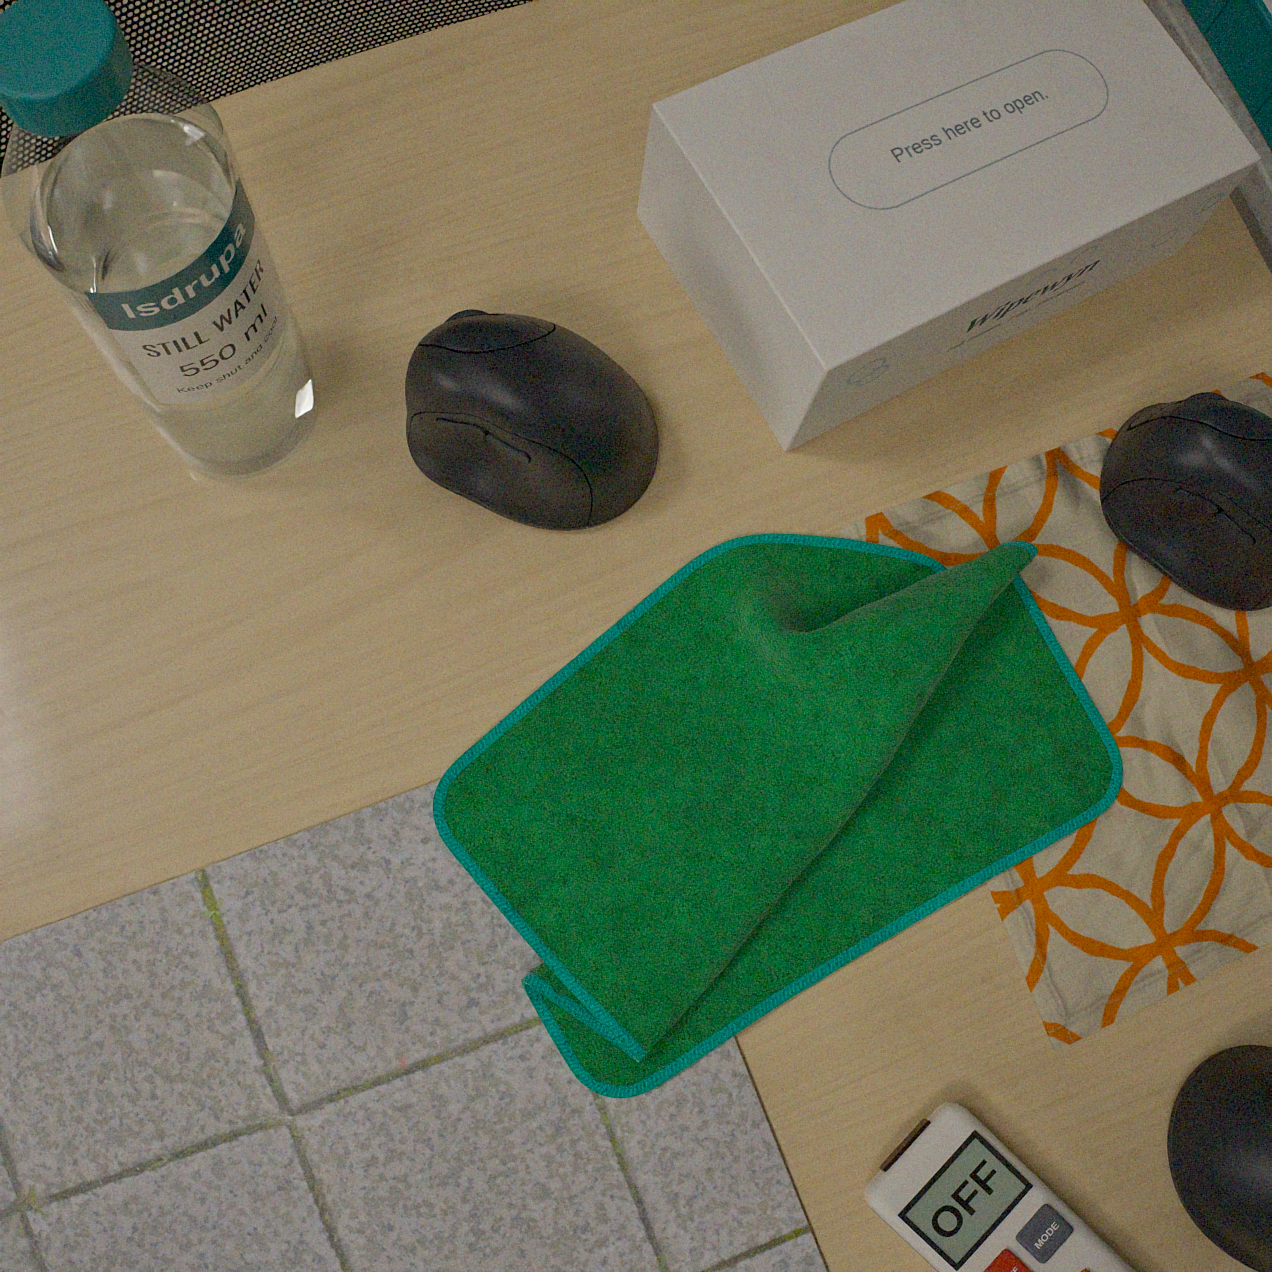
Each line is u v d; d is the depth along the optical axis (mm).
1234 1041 470
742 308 471
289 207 517
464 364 436
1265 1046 464
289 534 489
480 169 526
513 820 468
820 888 471
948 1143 441
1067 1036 467
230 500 491
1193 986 474
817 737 470
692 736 480
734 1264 441
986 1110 460
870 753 464
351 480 495
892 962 470
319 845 464
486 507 490
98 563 483
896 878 474
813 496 504
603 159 530
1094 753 487
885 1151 455
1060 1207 439
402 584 488
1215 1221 441
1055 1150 458
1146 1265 451
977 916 475
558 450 449
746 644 484
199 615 481
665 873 457
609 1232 442
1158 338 529
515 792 470
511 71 537
